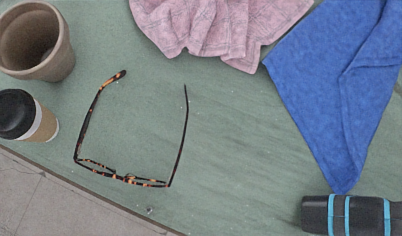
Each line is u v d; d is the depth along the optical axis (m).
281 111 0.456
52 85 0.474
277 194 0.427
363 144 0.426
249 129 0.451
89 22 0.500
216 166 0.439
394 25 0.452
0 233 1.136
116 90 0.469
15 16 0.411
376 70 0.450
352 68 0.437
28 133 0.369
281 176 0.433
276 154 0.441
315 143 0.439
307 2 0.475
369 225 0.332
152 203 0.428
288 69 0.456
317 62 0.466
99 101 0.466
